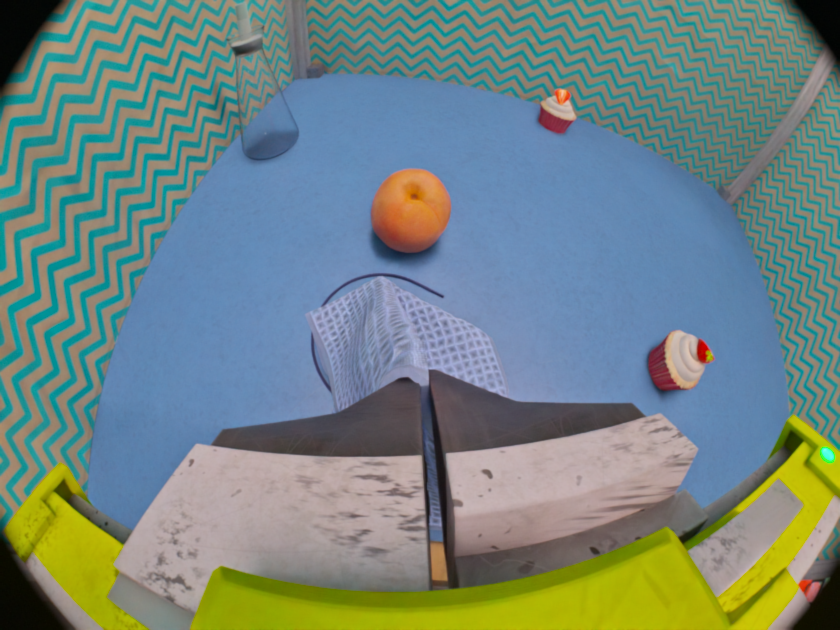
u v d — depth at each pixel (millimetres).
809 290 266
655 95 399
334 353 241
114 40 90
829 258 201
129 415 211
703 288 359
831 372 184
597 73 410
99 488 163
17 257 79
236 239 311
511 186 383
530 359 285
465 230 342
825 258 213
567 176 412
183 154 292
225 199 336
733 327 338
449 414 57
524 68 449
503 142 429
